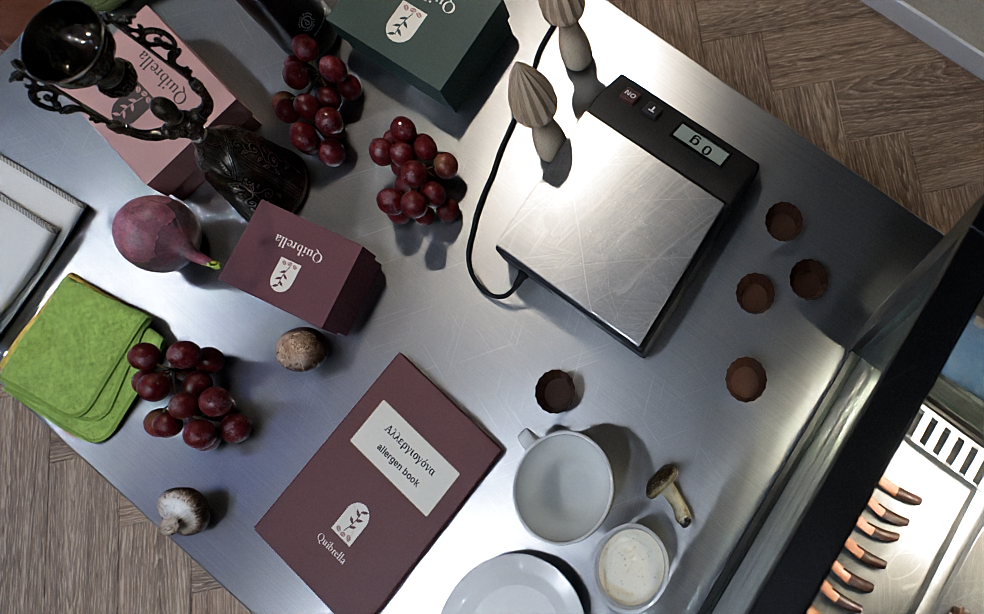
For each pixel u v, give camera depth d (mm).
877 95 1739
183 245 654
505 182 717
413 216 653
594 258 647
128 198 711
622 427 664
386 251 700
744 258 700
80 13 498
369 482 641
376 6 705
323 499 638
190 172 693
